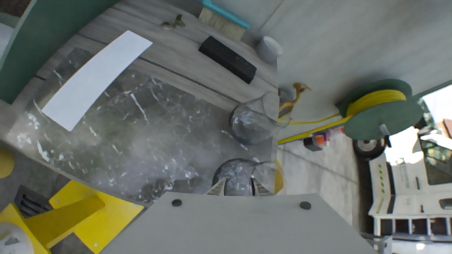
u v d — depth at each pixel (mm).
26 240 162
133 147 206
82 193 701
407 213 944
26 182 553
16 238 147
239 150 282
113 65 231
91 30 232
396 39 300
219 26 401
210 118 279
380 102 417
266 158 304
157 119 236
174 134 240
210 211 68
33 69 155
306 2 354
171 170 218
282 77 685
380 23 293
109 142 192
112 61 232
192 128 257
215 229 54
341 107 631
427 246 711
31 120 145
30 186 560
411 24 231
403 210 1037
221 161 258
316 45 476
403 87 375
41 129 150
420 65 308
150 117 232
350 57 454
